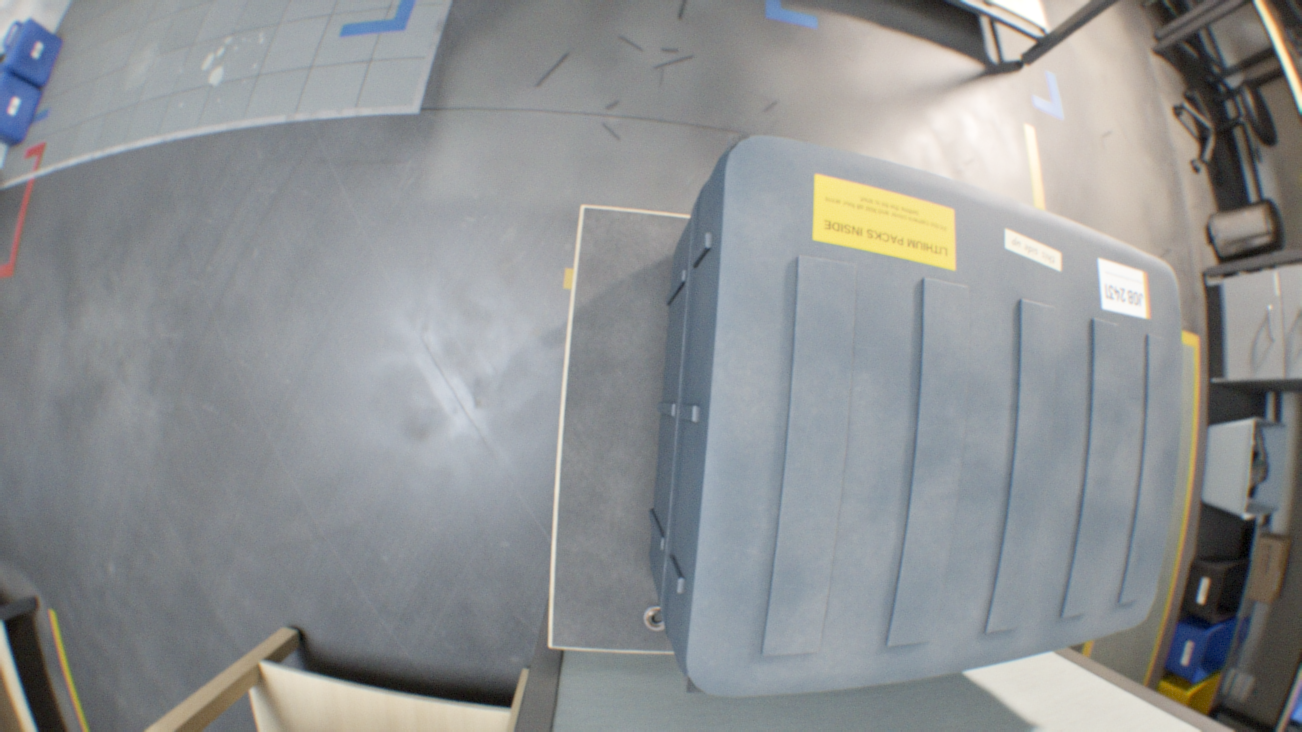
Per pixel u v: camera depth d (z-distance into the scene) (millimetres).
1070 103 1367
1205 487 1426
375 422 1133
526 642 1168
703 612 331
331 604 1114
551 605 590
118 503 1028
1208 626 1299
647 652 602
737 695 336
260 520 1094
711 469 333
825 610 335
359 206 1126
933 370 343
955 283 349
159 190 1045
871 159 347
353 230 1125
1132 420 373
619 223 596
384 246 1135
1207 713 1277
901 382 344
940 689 541
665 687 563
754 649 332
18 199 930
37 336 971
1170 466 382
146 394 1048
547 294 1177
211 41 1052
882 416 342
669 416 496
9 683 695
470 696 1151
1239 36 1197
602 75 1191
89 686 974
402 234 1140
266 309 1099
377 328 1134
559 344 1180
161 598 1044
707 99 1219
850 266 337
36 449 970
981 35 1325
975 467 351
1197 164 1432
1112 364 366
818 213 337
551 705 496
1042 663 570
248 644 1080
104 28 965
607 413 594
